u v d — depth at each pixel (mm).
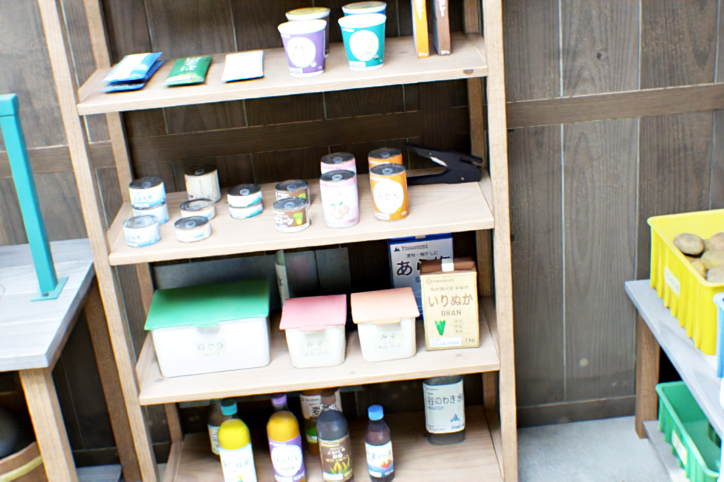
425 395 2517
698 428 2590
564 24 2334
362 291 2583
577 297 2625
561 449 2669
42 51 2289
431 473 2460
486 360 2256
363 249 2536
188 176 2306
